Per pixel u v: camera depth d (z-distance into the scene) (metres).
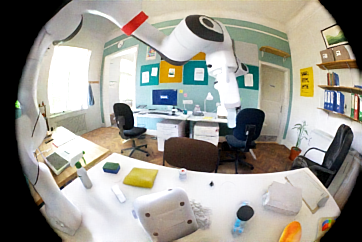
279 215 0.209
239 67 0.255
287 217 0.180
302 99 1.654
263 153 2.033
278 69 2.082
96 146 0.653
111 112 3.829
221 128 2.618
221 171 1.573
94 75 2.647
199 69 2.365
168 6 1.724
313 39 0.718
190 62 2.360
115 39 2.512
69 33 0.080
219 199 0.363
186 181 0.474
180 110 2.335
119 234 0.155
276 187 0.303
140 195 0.355
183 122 2.292
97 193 0.285
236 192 0.391
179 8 1.847
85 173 0.287
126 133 1.681
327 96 0.711
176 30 0.199
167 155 0.818
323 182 0.331
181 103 2.650
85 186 0.271
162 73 2.530
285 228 0.130
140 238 0.169
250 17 1.722
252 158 1.886
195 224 0.237
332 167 0.273
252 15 1.646
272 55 1.942
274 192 0.281
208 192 0.405
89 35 1.733
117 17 0.129
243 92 2.333
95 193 0.280
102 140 2.274
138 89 2.765
